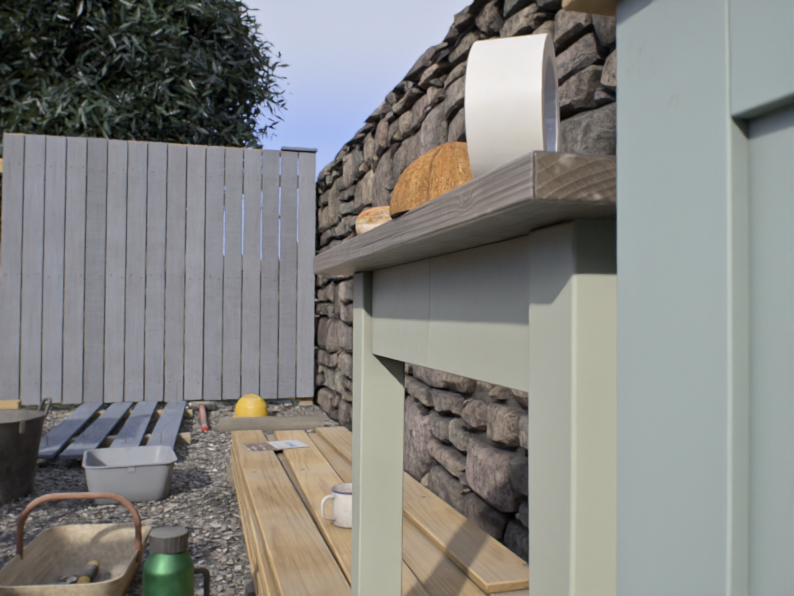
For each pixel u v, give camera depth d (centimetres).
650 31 29.0
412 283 76.9
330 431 291.5
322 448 265.0
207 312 500.0
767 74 22.9
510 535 194.3
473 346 59.3
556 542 42.3
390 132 326.6
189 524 227.2
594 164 35.7
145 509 244.3
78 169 480.3
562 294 42.1
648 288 28.9
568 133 164.3
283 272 514.2
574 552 40.6
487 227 45.7
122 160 487.6
